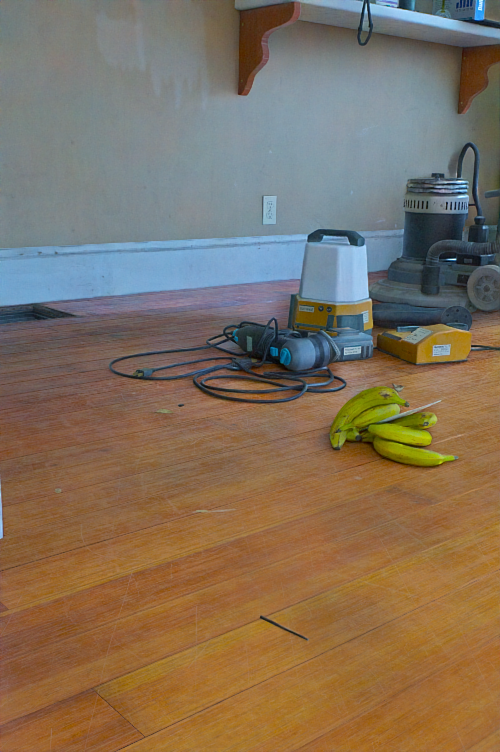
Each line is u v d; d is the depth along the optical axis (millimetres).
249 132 3382
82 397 1781
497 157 4439
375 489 1314
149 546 1103
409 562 1074
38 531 1139
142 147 3088
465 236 4362
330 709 781
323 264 2237
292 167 3561
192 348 2232
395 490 1312
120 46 2954
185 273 3293
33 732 741
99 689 803
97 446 1480
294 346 1996
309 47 3492
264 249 3523
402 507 1247
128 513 1203
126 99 3009
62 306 2862
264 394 1836
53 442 1495
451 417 1699
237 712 774
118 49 2952
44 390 1827
